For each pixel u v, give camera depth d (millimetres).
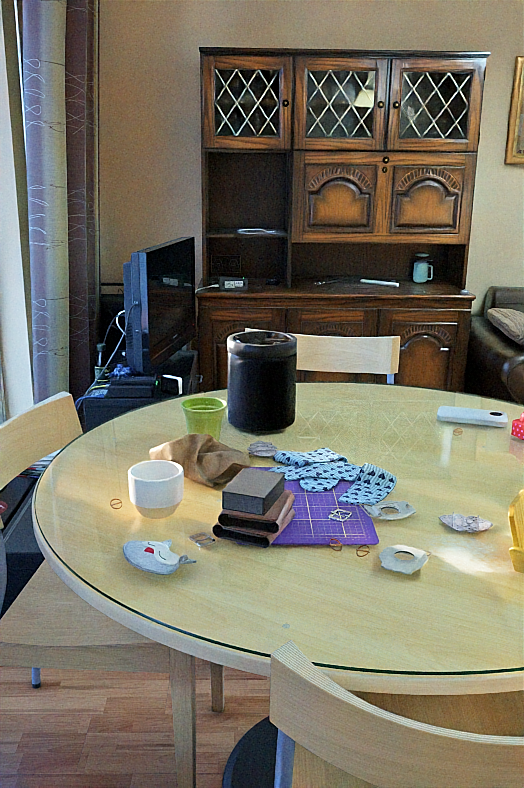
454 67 3408
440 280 4009
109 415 2879
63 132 3037
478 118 3474
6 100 2952
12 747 1767
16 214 3079
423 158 3520
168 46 3684
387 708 1218
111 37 3667
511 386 3239
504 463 1491
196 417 1499
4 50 2899
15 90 3036
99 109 3410
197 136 3809
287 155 3728
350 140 3491
